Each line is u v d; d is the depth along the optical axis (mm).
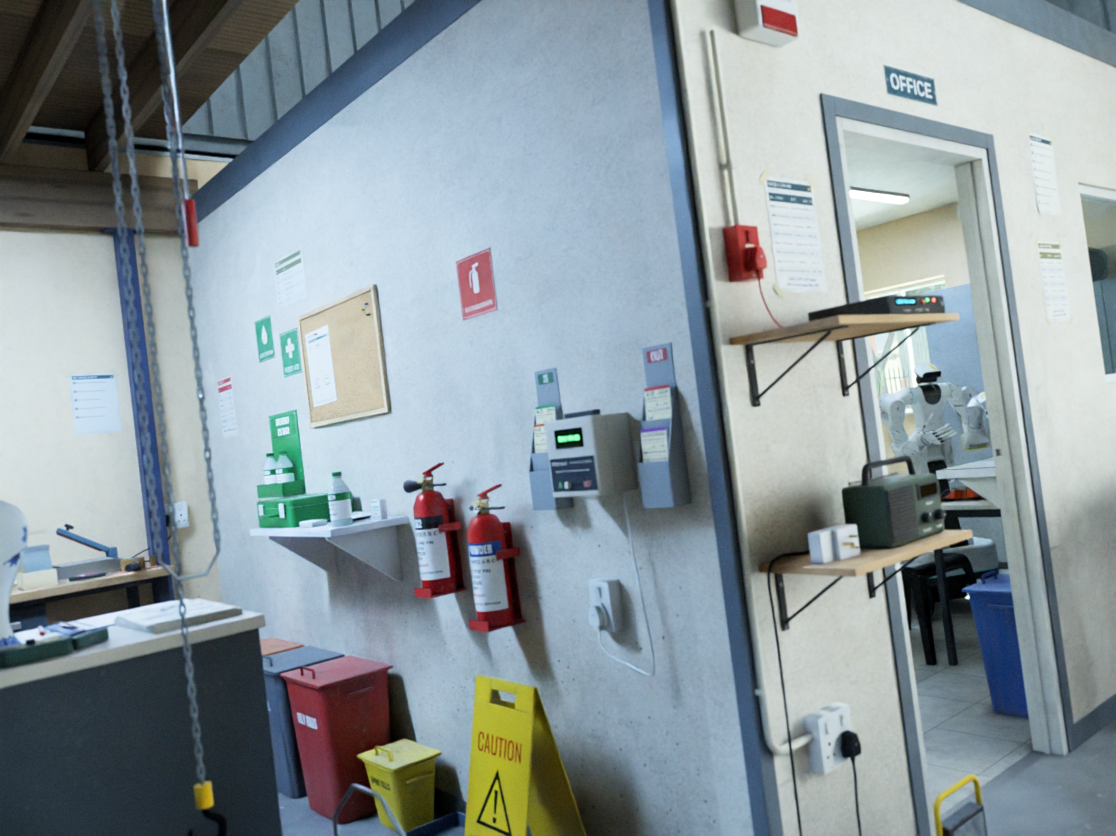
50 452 4378
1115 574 3457
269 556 4261
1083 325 3496
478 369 2843
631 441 2339
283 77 5326
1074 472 3317
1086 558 3309
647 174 2229
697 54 2208
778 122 2388
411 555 3251
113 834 1993
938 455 5241
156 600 4541
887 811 2394
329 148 3486
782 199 2364
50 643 1964
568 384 2518
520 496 2728
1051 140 3473
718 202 2203
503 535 2728
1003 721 3425
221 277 4451
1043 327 3272
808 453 2330
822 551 2066
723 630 2156
